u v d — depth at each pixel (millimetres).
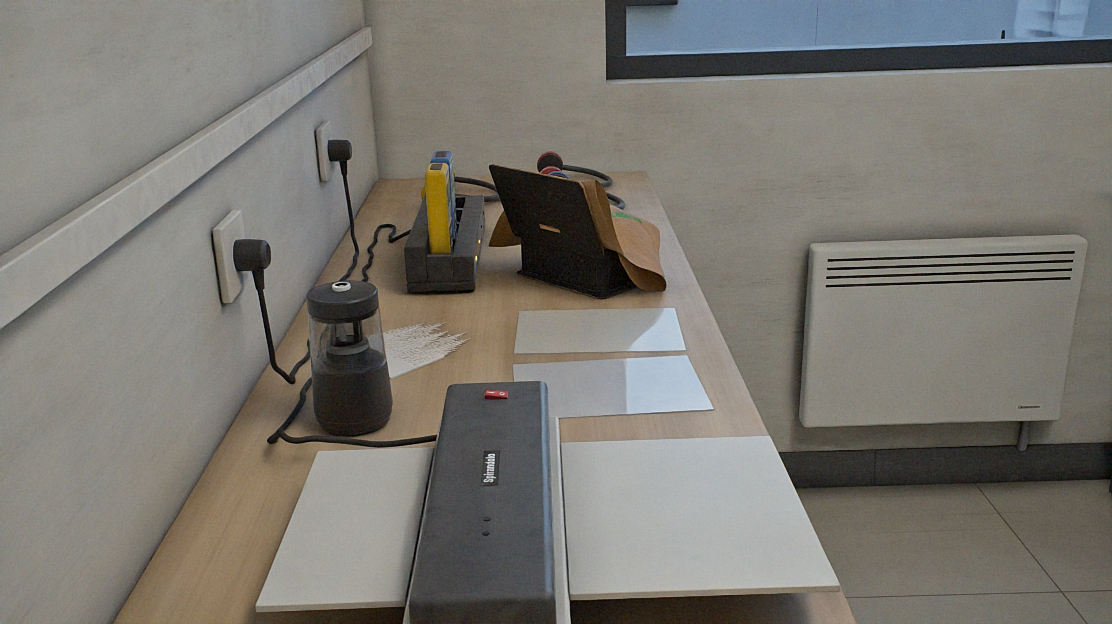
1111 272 2420
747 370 2485
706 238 2369
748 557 811
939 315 2364
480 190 2135
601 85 2245
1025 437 2537
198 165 1028
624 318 1423
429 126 2267
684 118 2273
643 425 1123
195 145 1021
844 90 2260
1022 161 2324
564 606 759
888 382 2420
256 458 1077
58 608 750
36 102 741
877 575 2249
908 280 2333
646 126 2277
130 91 911
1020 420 2463
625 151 2295
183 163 985
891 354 2395
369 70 2220
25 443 709
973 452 2570
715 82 2248
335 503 903
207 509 985
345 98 1929
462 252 1529
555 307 1475
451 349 1334
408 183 2209
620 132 2281
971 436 2560
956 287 2342
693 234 2365
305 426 1143
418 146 2281
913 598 2171
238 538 936
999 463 2582
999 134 2302
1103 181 2344
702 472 936
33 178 732
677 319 1414
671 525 856
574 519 868
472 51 2214
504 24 2196
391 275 1629
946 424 2547
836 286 2334
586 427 1122
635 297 1505
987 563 2282
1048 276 2338
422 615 704
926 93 2267
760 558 809
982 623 2092
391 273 1639
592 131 2279
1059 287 2347
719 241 2372
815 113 2276
